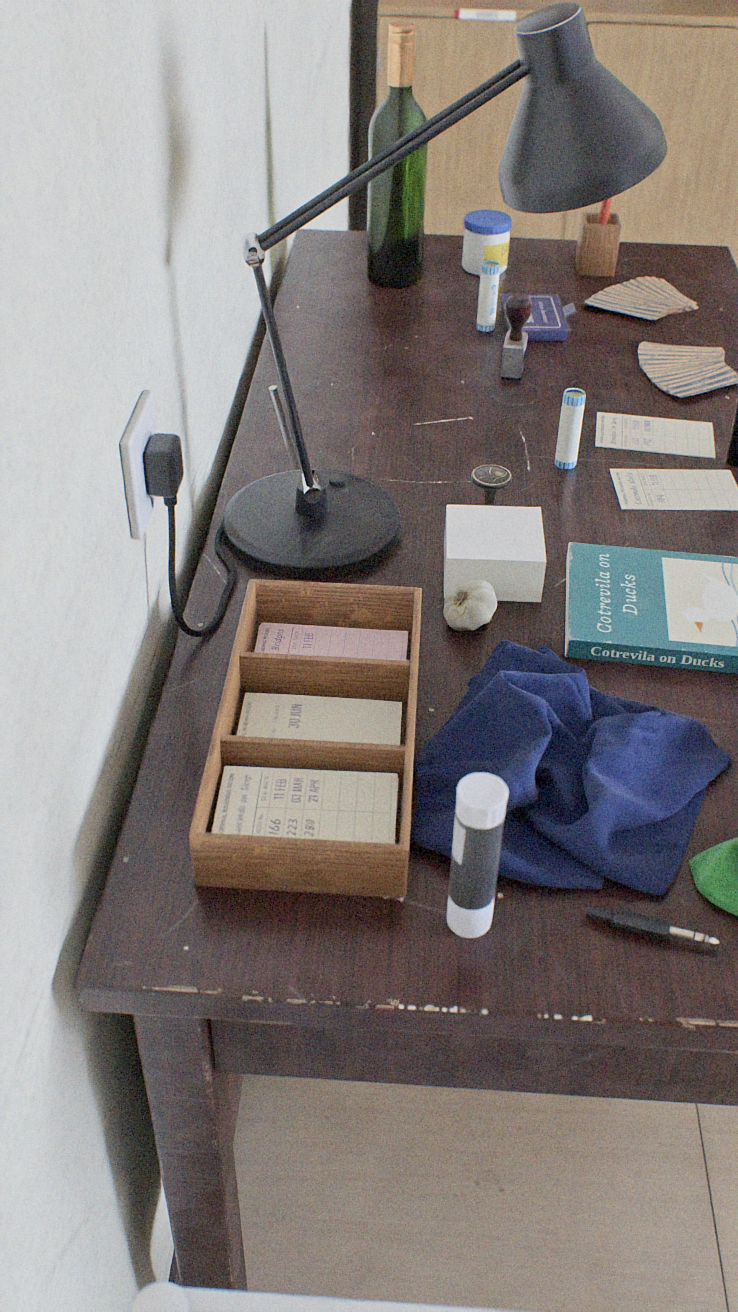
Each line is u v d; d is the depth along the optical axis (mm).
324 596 1036
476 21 2658
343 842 810
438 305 1584
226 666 1023
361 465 1275
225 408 1341
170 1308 640
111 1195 990
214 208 1212
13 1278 739
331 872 825
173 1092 899
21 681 695
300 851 814
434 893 842
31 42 655
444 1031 786
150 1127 1136
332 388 1404
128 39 852
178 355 1077
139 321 928
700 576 1100
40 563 718
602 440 1321
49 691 749
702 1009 774
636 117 949
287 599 1040
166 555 1071
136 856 862
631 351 1491
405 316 1557
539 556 1075
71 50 725
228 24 1235
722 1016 770
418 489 1241
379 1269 1382
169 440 931
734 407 1387
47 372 712
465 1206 1439
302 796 870
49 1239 814
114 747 921
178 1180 980
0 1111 698
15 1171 732
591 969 796
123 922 818
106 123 808
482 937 814
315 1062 884
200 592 1101
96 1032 912
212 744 879
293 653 1017
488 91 943
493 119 2782
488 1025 779
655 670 1029
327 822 851
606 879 854
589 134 936
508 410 1372
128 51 854
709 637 1032
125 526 918
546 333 1500
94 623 845
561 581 1124
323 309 1568
